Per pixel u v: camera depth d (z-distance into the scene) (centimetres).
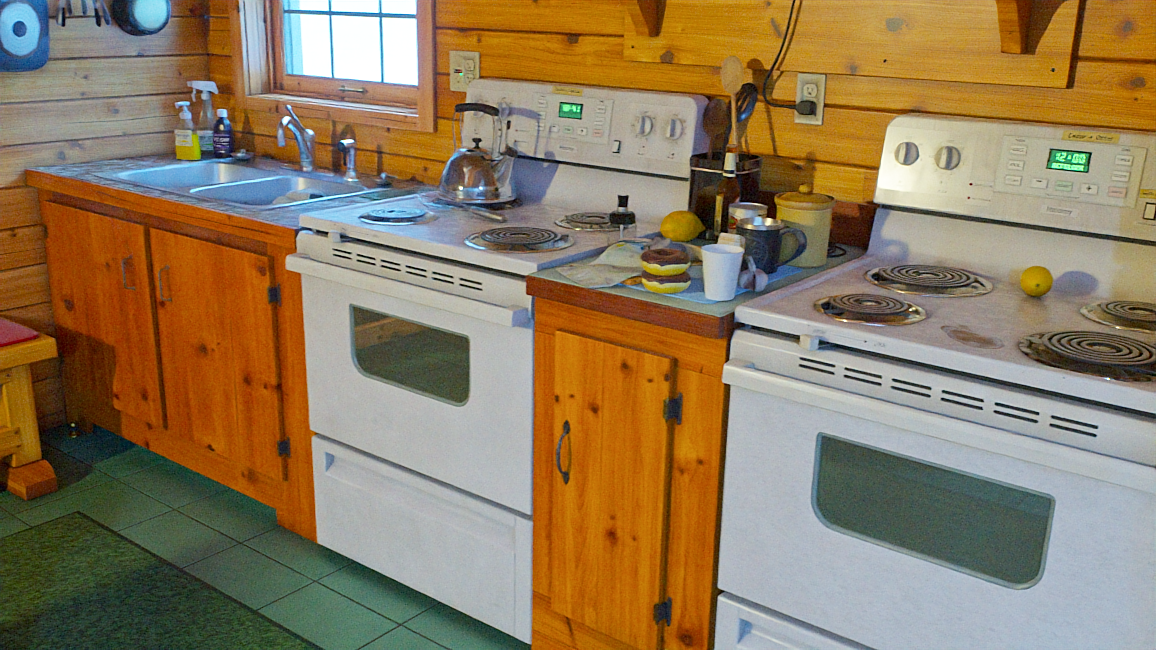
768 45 252.3
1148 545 158.8
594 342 212.2
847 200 250.8
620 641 228.5
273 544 295.5
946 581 180.0
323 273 255.5
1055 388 162.9
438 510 260.0
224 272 291.7
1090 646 167.4
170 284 309.7
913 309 197.0
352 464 279.2
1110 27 209.7
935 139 224.6
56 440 359.9
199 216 291.0
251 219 277.1
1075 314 195.7
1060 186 210.2
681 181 265.9
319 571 282.3
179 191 310.4
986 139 218.5
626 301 203.9
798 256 218.5
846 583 191.9
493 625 254.0
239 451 306.6
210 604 265.1
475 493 247.3
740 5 254.4
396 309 250.0
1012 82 221.0
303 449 290.7
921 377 174.7
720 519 207.9
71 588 270.8
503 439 237.6
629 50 276.1
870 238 237.0
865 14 236.6
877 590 188.4
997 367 167.6
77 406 366.4
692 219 246.8
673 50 268.2
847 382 182.5
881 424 181.0
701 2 260.5
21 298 353.6
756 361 192.6
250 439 301.8
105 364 343.8
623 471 214.9
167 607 263.4
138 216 316.1
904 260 231.3
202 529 302.9
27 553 286.9
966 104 229.6
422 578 266.6
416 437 255.7
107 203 318.9
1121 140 203.7
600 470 218.6
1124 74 210.0
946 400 172.8
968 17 223.5
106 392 347.3
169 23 375.2
